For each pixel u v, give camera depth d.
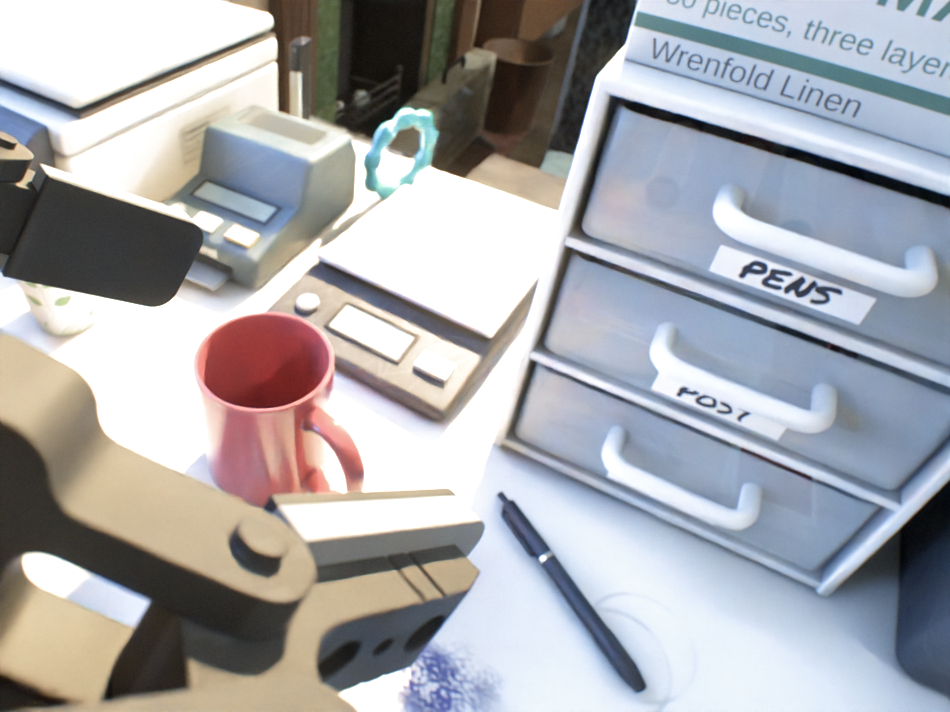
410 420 0.487
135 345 0.527
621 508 0.439
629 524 0.430
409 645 0.082
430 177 0.754
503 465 0.461
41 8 0.686
